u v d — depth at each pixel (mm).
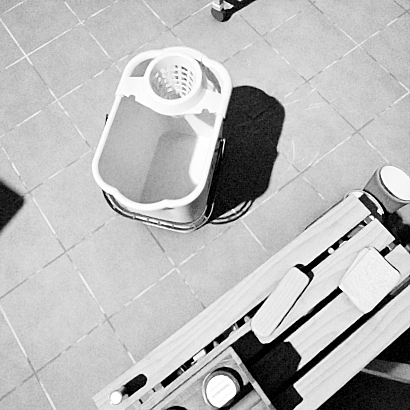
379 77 1590
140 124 1310
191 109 1083
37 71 1689
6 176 1530
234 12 1737
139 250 1407
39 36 1751
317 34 1676
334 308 813
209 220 1430
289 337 799
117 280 1376
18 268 1408
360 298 803
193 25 1725
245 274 1360
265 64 1639
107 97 1625
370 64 1613
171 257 1393
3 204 1492
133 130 1259
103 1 1798
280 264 848
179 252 1397
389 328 794
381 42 1646
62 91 1647
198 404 759
